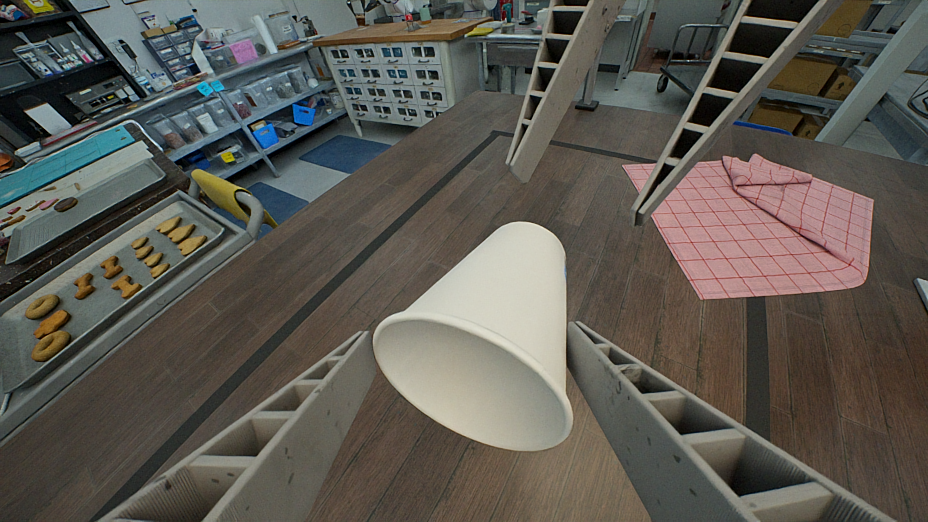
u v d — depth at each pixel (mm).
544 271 101
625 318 357
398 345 103
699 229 445
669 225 457
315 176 2498
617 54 3555
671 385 57
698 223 455
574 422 285
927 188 468
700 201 491
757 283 368
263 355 368
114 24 1632
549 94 99
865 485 216
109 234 644
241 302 434
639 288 384
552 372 70
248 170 2750
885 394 260
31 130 1482
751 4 71
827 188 488
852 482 219
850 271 359
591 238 456
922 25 635
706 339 327
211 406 326
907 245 384
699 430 51
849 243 397
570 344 92
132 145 1144
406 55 2020
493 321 70
